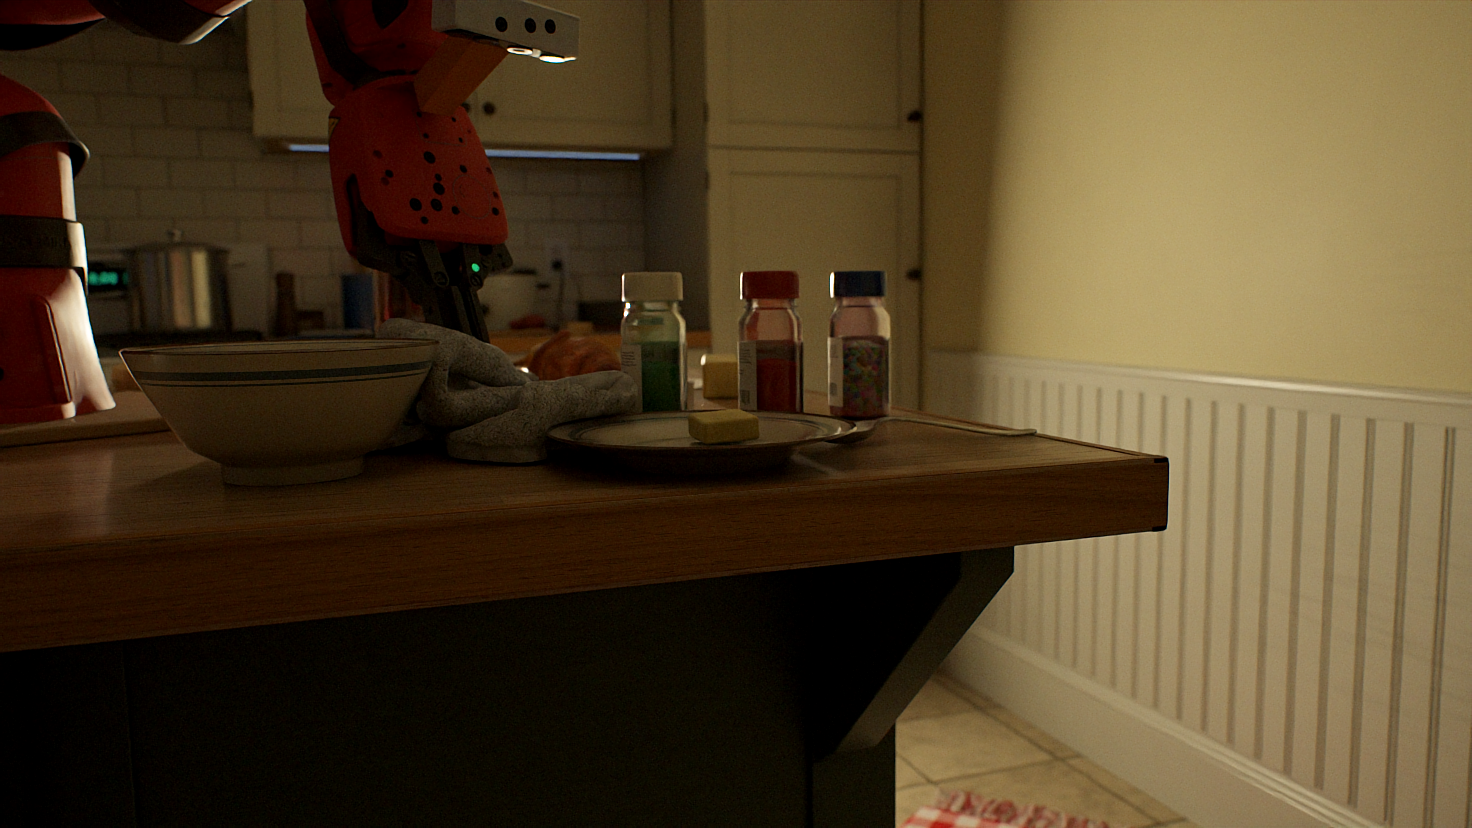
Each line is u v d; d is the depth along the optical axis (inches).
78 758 25.50
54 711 25.24
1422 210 62.15
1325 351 68.76
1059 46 92.16
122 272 108.40
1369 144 65.10
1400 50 62.92
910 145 113.54
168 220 112.35
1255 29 72.65
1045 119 94.48
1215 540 78.06
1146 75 82.54
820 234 111.50
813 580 31.39
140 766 26.25
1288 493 71.77
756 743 31.65
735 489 19.45
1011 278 100.47
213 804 26.89
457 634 28.47
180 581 16.46
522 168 123.66
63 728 25.34
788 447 20.64
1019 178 98.50
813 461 22.72
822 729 31.33
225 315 104.60
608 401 24.46
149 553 16.28
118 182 110.52
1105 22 86.58
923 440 25.67
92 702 25.49
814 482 20.04
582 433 23.14
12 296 29.44
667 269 121.03
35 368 29.91
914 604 25.78
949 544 20.86
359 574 17.31
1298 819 71.82
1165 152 81.08
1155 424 83.24
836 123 110.90
